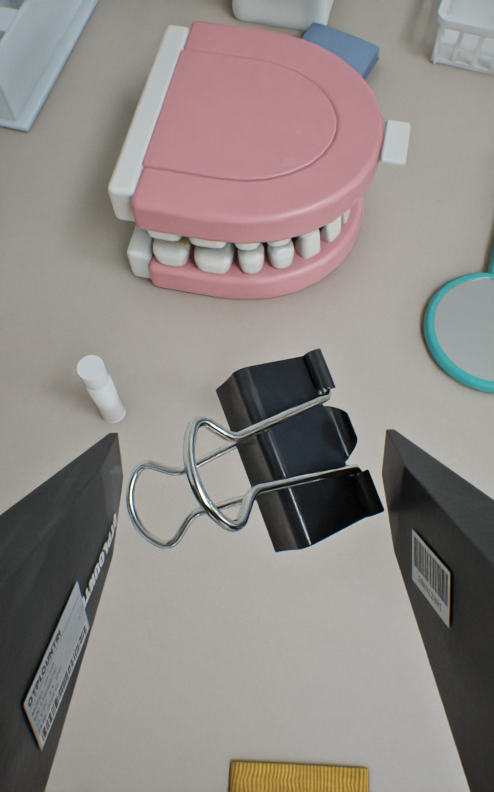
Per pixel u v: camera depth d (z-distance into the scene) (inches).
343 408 17.57
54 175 20.82
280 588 15.78
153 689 14.96
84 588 4.17
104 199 20.42
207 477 16.88
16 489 16.84
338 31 22.11
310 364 5.00
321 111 16.73
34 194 20.53
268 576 15.89
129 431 17.41
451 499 3.86
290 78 17.19
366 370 18.00
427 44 22.82
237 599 15.70
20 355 18.34
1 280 19.31
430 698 14.80
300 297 18.93
